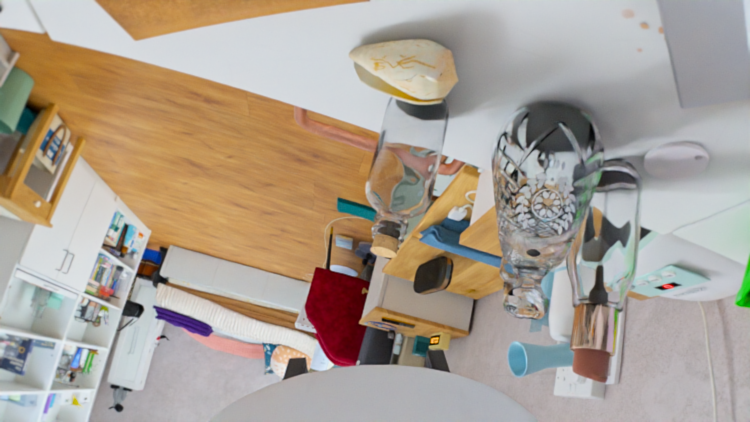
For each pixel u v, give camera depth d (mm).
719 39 155
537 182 225
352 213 2348
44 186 2167
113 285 3537
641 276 506
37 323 2701
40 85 1707
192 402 4799
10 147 2096
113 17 221
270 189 2335
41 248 2228
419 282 1388
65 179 2115
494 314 1620
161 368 4790
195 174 2351
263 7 201
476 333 1742
